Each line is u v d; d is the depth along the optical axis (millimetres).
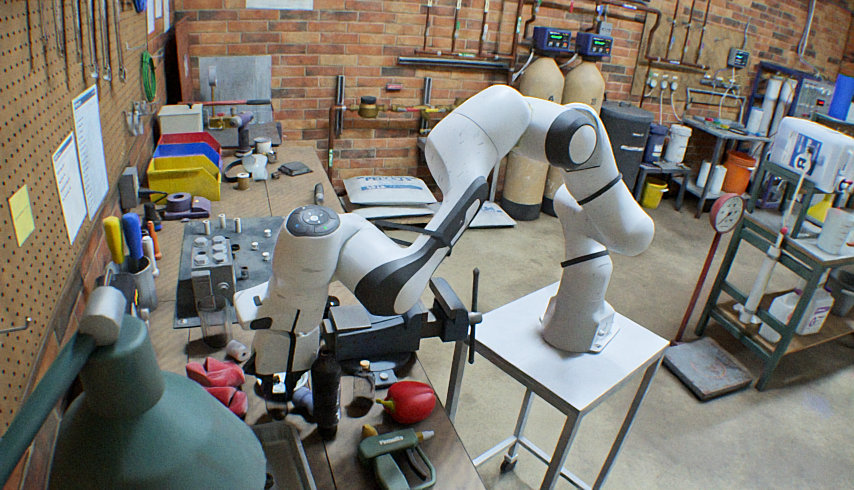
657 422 2244
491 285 3177
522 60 3836
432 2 3410
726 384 2409
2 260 614
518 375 1201
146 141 2004
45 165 799
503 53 3762
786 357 2750
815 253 2132
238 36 3127
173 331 1112
